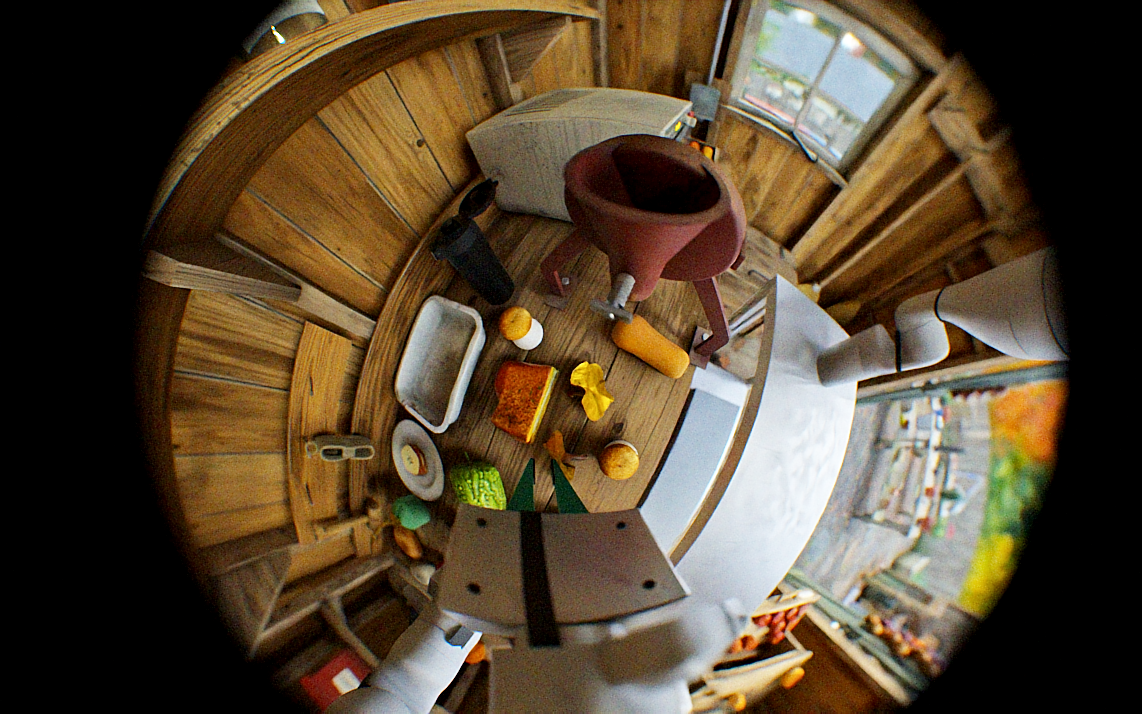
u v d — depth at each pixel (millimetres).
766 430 331
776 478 305
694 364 400
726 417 968
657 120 200
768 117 330
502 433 389
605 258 460
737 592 226
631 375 406
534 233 486
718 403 986
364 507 237
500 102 265
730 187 114
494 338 431
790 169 495
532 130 233
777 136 366
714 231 147
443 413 395
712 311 261
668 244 117
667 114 211
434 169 285
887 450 863
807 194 541
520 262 468
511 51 117
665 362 366
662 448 376
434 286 418
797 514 270
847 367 247
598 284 447
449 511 347
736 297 996
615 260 168
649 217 91
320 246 122
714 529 292
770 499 294
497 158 309
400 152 175
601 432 387
